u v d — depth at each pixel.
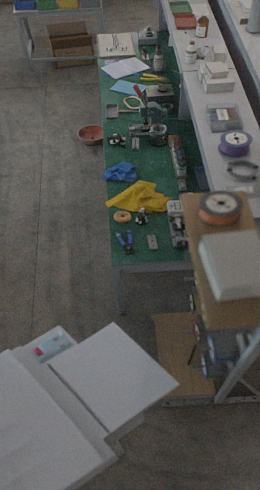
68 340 2.006
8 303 3.077
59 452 1.661
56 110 4.412
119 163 2.809
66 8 4.244
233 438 2.497
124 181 2.720
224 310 1.444
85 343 1.953
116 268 2.380
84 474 1.614
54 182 3.797
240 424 2.541
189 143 2.915
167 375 1.843
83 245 3.368
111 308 3.025
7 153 4.042
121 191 2.669
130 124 3.056
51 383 1.864
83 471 1.620
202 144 2.326
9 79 4.769
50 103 4.486
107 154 2.876
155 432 2.529
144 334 2.899
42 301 3.077
